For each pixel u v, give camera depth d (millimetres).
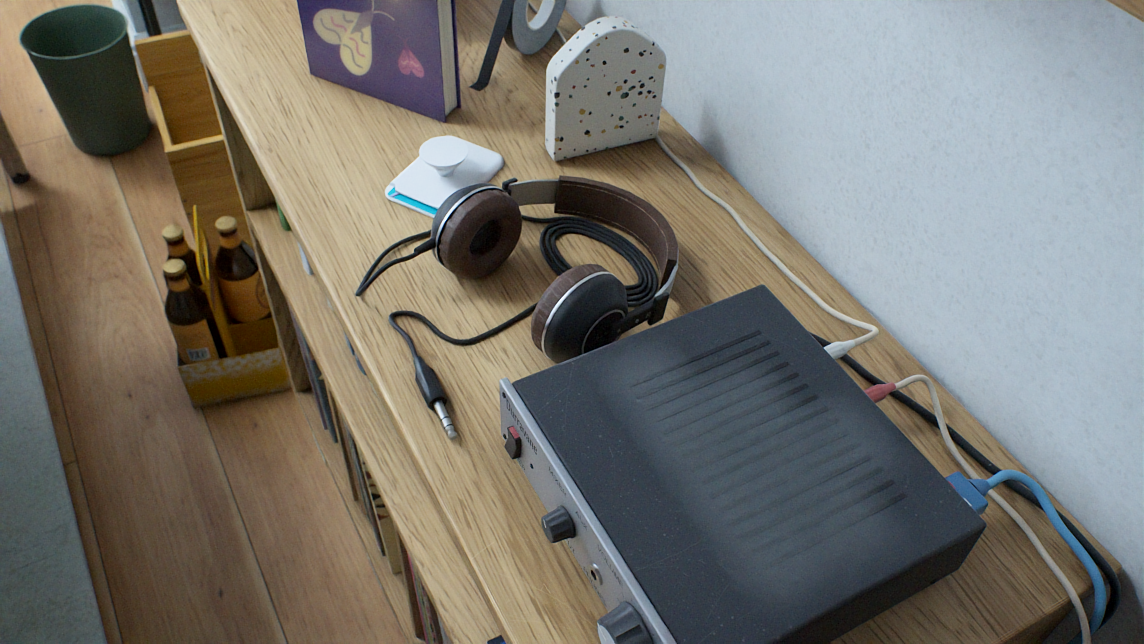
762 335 641
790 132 767
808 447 581
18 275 1819
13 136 2096
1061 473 634
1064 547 611
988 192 609
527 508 615
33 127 2119
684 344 633
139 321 1754
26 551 1192
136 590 1407
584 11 1004
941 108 621
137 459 1557
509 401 600
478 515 610
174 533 1471
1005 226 606
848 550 536
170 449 1572
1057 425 623
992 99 583
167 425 1604
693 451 576
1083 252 562
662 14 874
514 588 578
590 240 785
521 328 718
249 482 1536
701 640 498
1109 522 612
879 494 561
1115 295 552
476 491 622
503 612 568
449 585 873
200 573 1429
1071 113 538
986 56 576
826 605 513
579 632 561
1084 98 528
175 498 1512
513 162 848
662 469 567
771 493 559
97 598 1397
